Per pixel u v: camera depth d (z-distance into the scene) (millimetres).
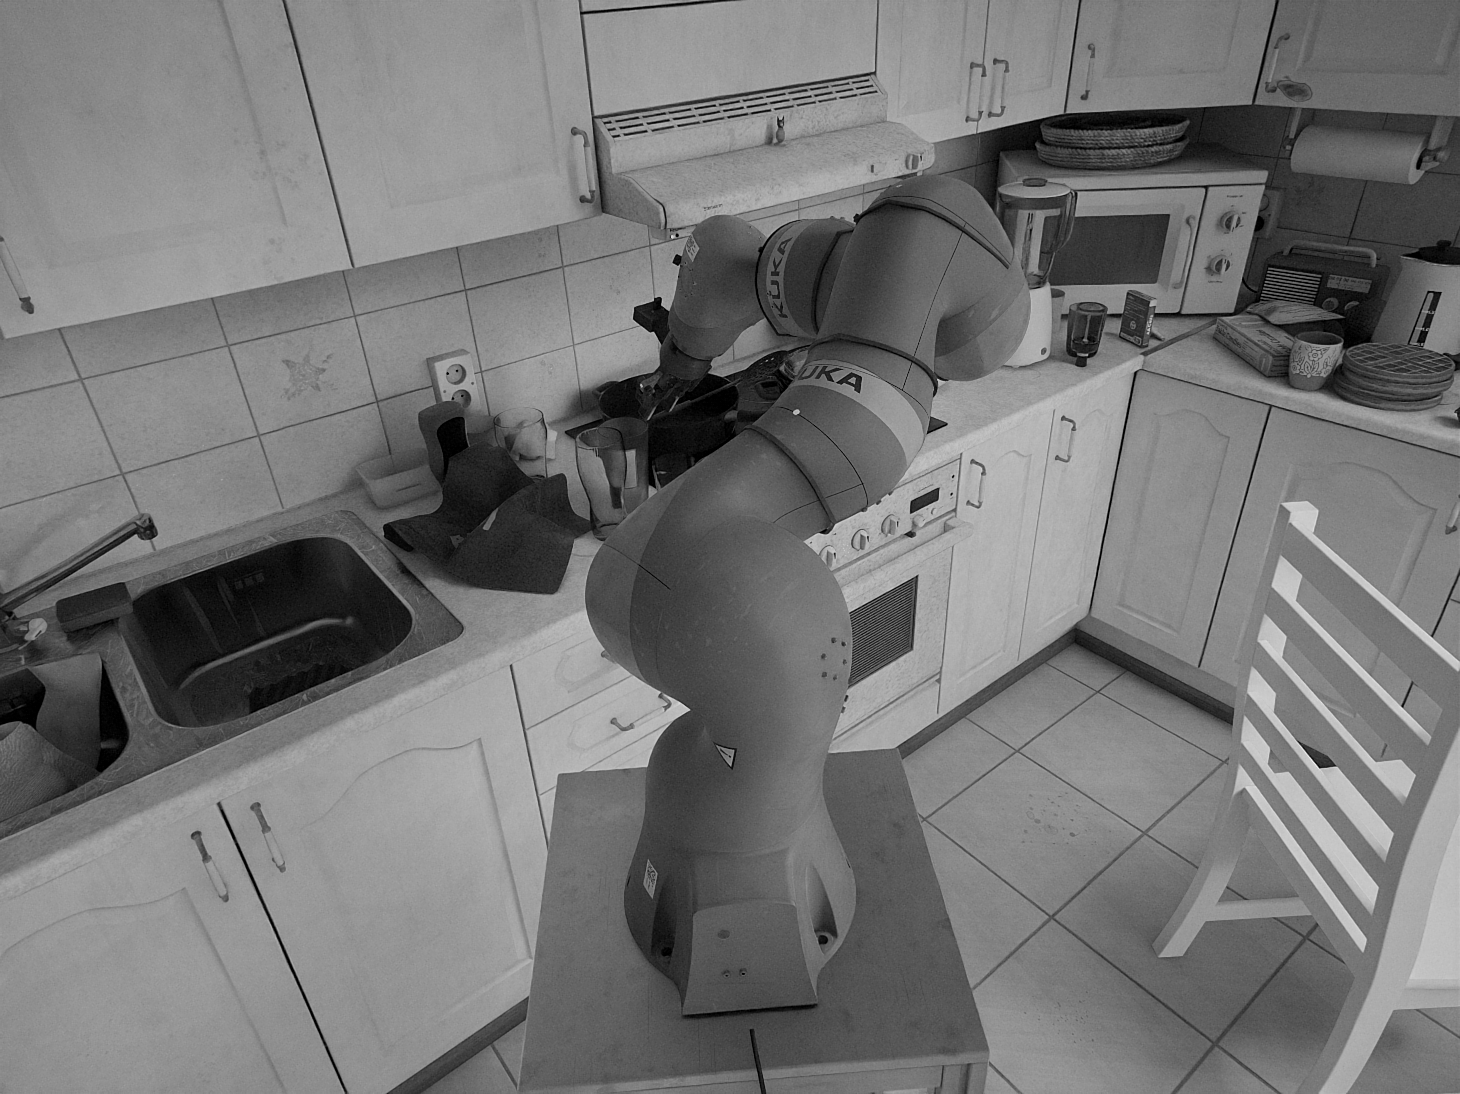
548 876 1038
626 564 791
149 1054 1276
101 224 1119
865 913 980
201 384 1553
